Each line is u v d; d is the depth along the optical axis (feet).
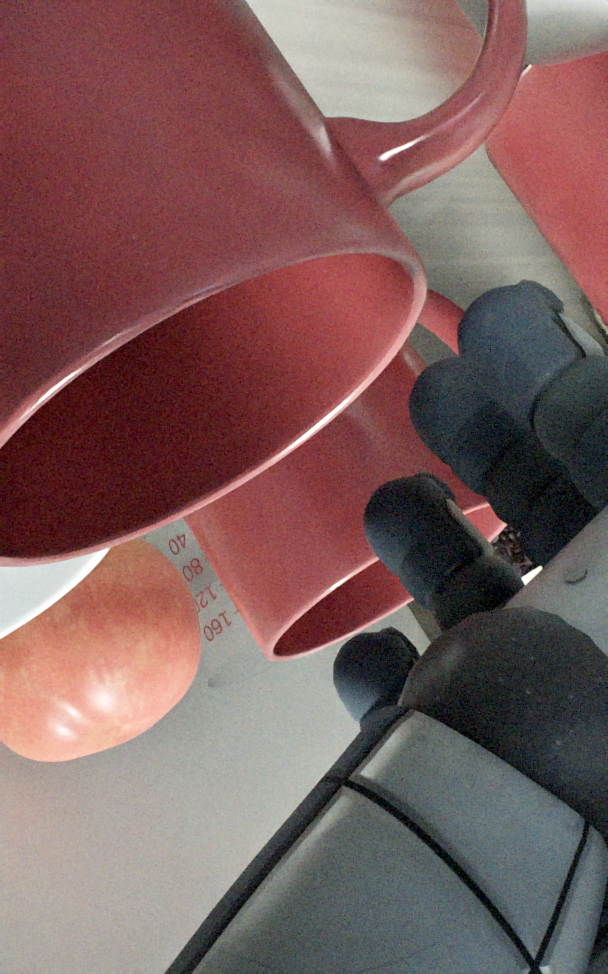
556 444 0.590
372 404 1.272
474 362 0.614
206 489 0.854
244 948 0.385
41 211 0.625
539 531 0.633
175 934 1.806
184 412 0.868
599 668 0.415
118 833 1.840
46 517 0.810
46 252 0.621
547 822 0.395
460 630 0.433
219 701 2.071
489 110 0.719
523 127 1.359
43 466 0.831
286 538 1.253
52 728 1.610
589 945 0.402
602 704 0.409
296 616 1.256
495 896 0.382
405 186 0.732
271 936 0.383
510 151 1.388
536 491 0.640
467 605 0.672
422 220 1.522
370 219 0.675
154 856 1.853
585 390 0.580
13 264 0.625
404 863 0.385
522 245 1.744
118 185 0.626
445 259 1.651
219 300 0.873
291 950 0.378
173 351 0.878
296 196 0.648
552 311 0.609
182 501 0.850
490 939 0.378
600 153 1.307
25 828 1.763
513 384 0.598
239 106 0.662
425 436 0.676
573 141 1.322
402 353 1.329
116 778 1.887
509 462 0.646
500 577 0.676
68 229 0.621
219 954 0.389
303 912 0.384
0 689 1.609
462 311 1.528
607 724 0.409
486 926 0.379
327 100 1.206
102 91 0.641
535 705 0.405
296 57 1.125
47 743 1.624
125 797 1.878
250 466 0.855
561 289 1.969
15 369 0.621
